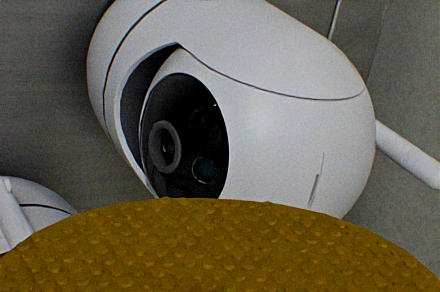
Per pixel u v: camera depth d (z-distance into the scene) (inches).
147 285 6.19
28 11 12.29
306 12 14.93
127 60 11.06
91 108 13.63
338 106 9.81
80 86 13.33
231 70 9.71
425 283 6.44
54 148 13.65
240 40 9.99
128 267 6.47
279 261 6.69
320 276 6.45
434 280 6.55
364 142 10.16
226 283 6.27
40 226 11.37
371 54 16.25
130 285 6.21
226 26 10.33
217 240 6.97
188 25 10.63
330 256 6.76
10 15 12.18
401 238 17.67
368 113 10.32
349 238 7.08
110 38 11.65
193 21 10.67
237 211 7.49
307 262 6.70
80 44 12.98
